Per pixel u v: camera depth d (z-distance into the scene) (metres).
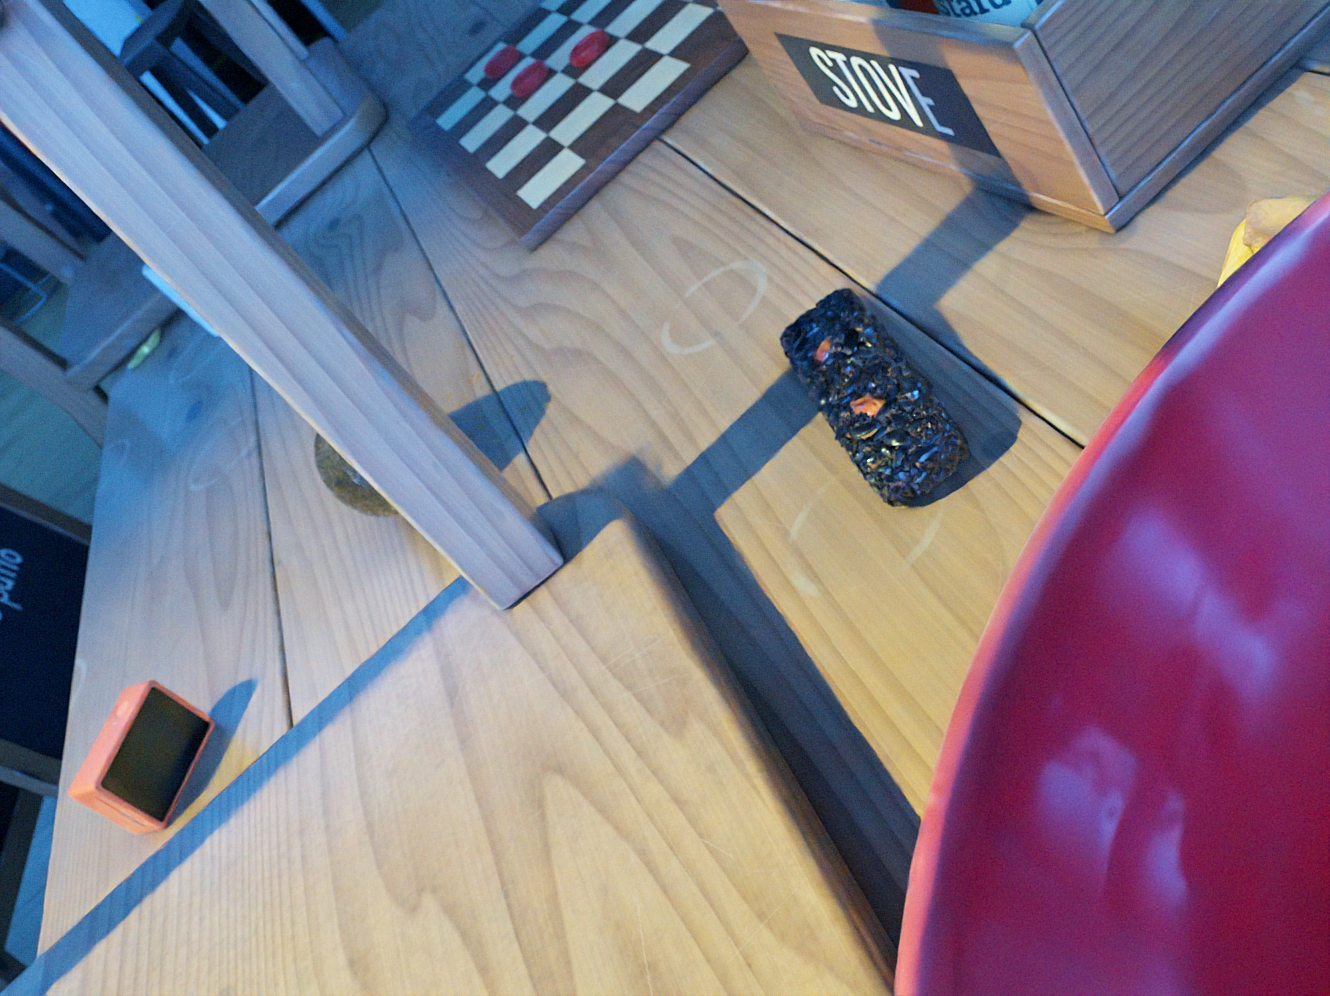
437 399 0.718
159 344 1.153
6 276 6.409
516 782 0.420
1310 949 0.201
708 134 0.726
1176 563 0.195
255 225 0.406
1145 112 0.442
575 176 0.772
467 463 0.453
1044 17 0.412
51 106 0.368
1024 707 0.177
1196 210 0.441
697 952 0.333
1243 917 0.195
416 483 0.451
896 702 0.383
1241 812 0.199
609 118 0.798
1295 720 0.206
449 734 0.459
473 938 0.386
